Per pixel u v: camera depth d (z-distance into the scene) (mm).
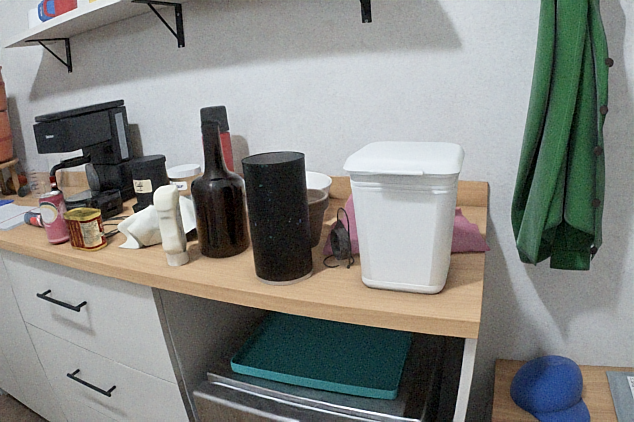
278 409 771
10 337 1233
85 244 869
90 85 1367
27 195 1483
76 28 1197
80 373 1068
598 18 659
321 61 1038
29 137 1608
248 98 1148
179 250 765
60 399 1215
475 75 909
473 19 869
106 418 1103
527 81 867
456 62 916
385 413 735
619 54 760
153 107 1284
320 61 1039
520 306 1034
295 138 1133
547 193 755
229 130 1203
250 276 725
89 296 906
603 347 970
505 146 933
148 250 865
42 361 1168
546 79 711
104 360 978
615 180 848
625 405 802
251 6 1057
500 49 868
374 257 630
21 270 1025
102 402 1073
